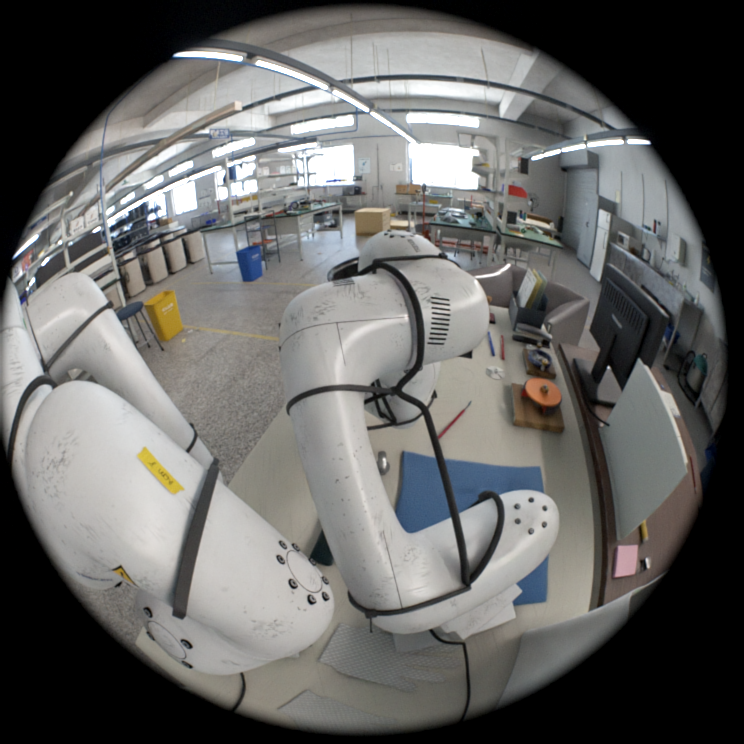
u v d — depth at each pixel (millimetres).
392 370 218
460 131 2115
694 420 1229
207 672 60
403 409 385
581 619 145
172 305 2529
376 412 440
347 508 147
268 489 520
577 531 382
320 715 149
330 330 179
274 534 120
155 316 2378
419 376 344
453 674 217
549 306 1544
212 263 4251
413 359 214
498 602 253
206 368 2161
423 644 264
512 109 4302
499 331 973
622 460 444
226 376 2068
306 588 100
